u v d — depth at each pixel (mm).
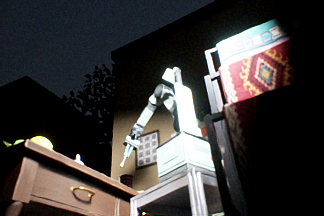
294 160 643
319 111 673
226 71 1026
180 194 1264
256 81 945
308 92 709
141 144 2869
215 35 3163
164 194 1137
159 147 1402
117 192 1407
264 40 1179
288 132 679
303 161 633
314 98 694
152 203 1215
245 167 687
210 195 1300
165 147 1361
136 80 3428
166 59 3357
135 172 2740
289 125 686
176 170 1254
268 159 671
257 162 680
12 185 933
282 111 713
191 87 2946
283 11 2876
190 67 3100
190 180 1047
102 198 1289
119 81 3576
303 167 628
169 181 1136
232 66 1025
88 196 1211
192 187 1035
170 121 2850
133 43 3757
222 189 700
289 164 644
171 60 3306
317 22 1102
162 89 1762
